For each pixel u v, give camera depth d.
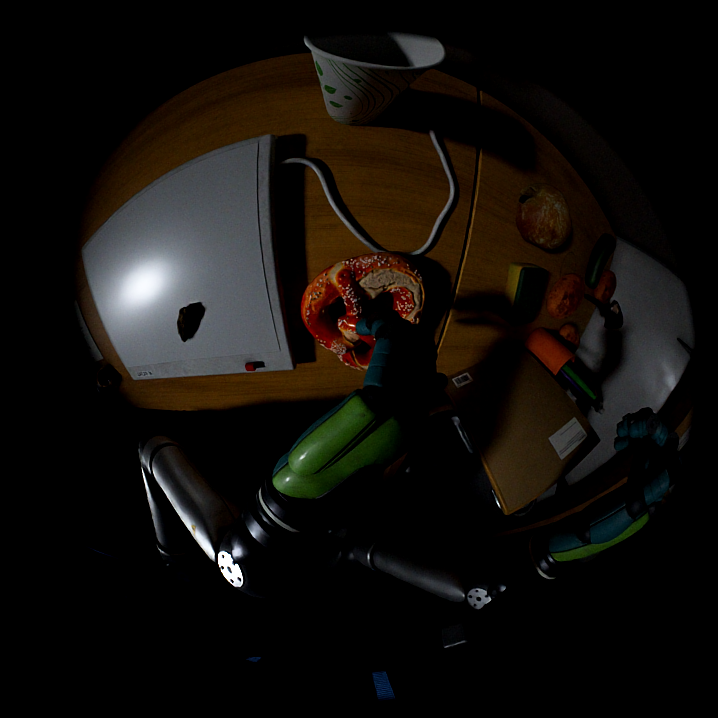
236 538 0.072
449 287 0.217
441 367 0.312
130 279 0.097
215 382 0.250
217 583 0.165
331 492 0.093
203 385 0.248
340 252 0.174
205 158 0.061
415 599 0.832
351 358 0.234
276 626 1.115
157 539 0.133
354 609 2.305
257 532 0.076
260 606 0.183
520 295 0.200
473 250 0.186
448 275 0.206
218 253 0.128
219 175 0.079
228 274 0.144
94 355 0.124
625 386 0.192
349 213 0.148
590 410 0.319
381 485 0.788
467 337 0.277
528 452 0.184
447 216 0.158
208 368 0.208
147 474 0.159
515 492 0.159
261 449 0.595
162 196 0.064
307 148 0.096
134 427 1.522
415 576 0.149
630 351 0.173
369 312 0.225
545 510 0.360
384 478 0.709
